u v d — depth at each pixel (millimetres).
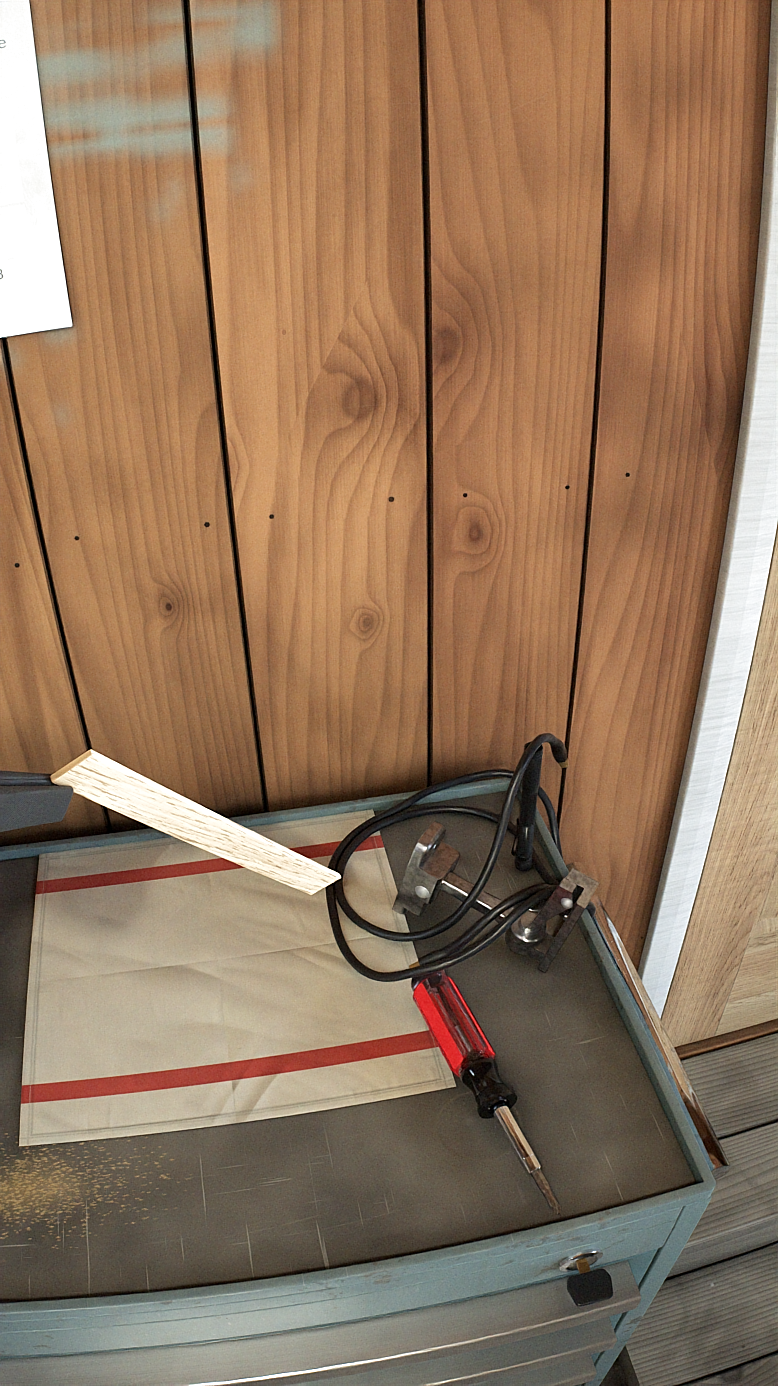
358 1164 619
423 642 871
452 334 720
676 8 598
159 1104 660
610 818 1041
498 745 952
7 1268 545
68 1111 653
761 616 930
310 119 613
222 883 850
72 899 836
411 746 934
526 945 750
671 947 1177
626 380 765
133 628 810
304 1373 558
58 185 606
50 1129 639
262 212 645
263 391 720
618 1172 600
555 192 669
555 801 1010
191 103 608
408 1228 576
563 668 915
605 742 978
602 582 870
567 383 758
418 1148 628
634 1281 602
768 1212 1111
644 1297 686
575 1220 563
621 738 979
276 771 921
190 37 567
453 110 624
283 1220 583
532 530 827
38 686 822
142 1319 537
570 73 619
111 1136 636
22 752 856
